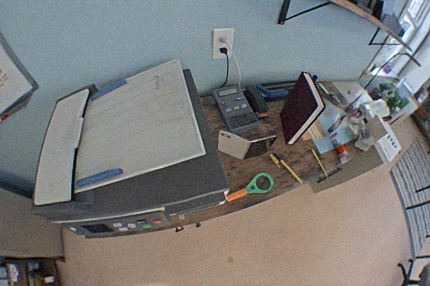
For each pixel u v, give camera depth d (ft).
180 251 3.026
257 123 1.699
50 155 0.723
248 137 1.723
